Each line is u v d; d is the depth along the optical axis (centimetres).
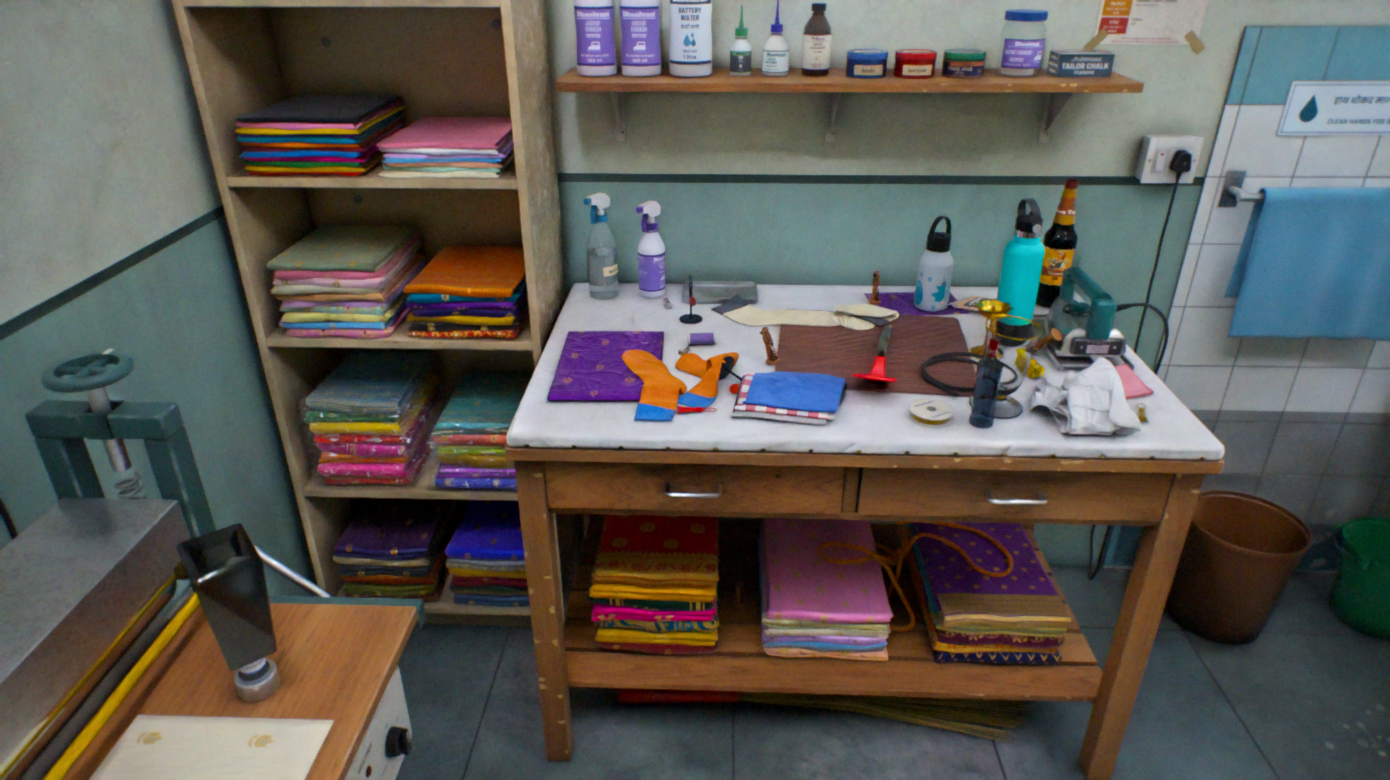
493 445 197.8
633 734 193.5
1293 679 207.3
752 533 226.9
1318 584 237.1
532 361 221.2
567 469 153.3
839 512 155.0
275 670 92.3
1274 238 190.4
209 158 172.8
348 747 86.1
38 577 87.1
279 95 190.8
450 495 202.8
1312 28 179.4
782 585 190.7
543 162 184.2
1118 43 182.7
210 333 173.9
